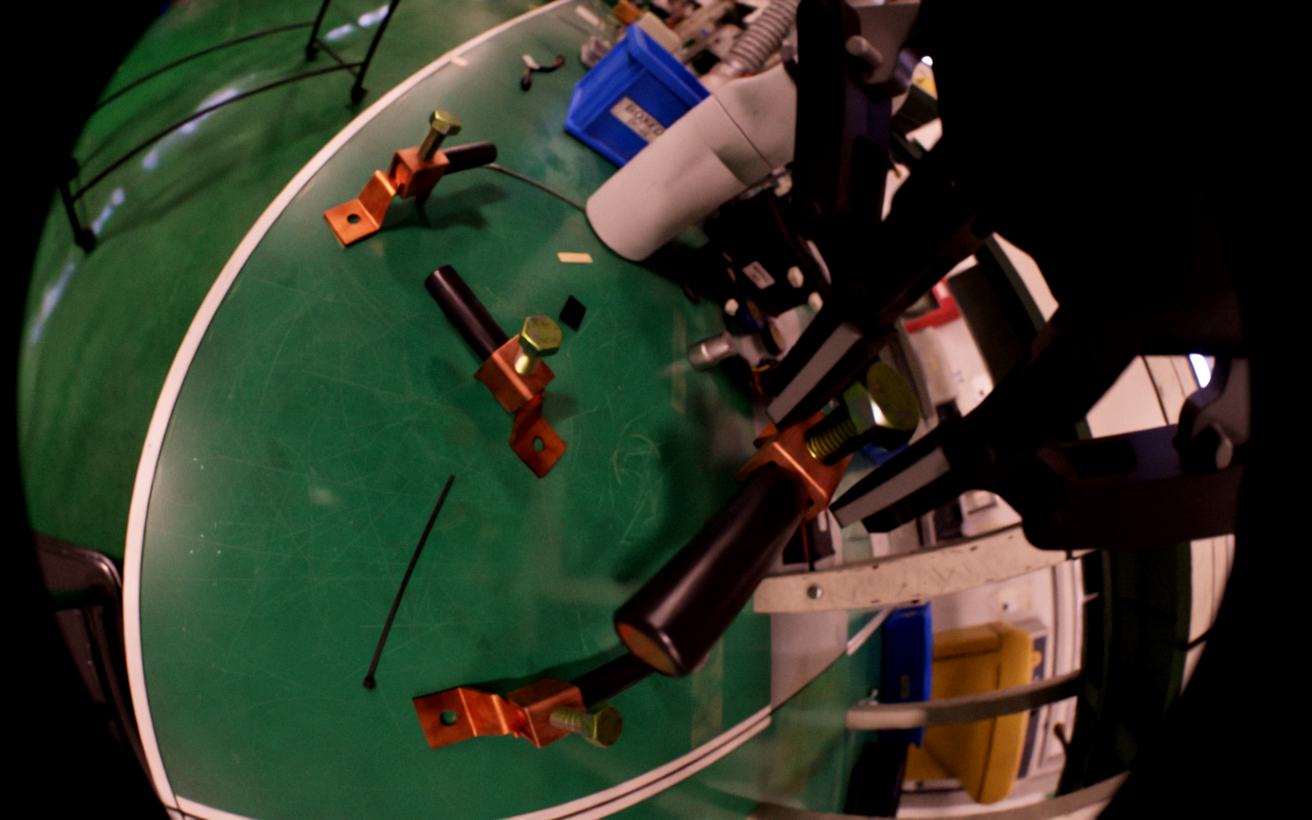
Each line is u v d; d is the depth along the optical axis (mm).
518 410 202
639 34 323
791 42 199
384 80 1029
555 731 129
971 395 2324
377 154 196
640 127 386
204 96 369
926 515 2233
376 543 146
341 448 148
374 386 169
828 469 93
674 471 321
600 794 160
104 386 229
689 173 280
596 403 282
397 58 1099
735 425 425
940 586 219
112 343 252
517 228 279
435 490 178
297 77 546
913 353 742
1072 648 969
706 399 396
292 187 144
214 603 75
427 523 169
